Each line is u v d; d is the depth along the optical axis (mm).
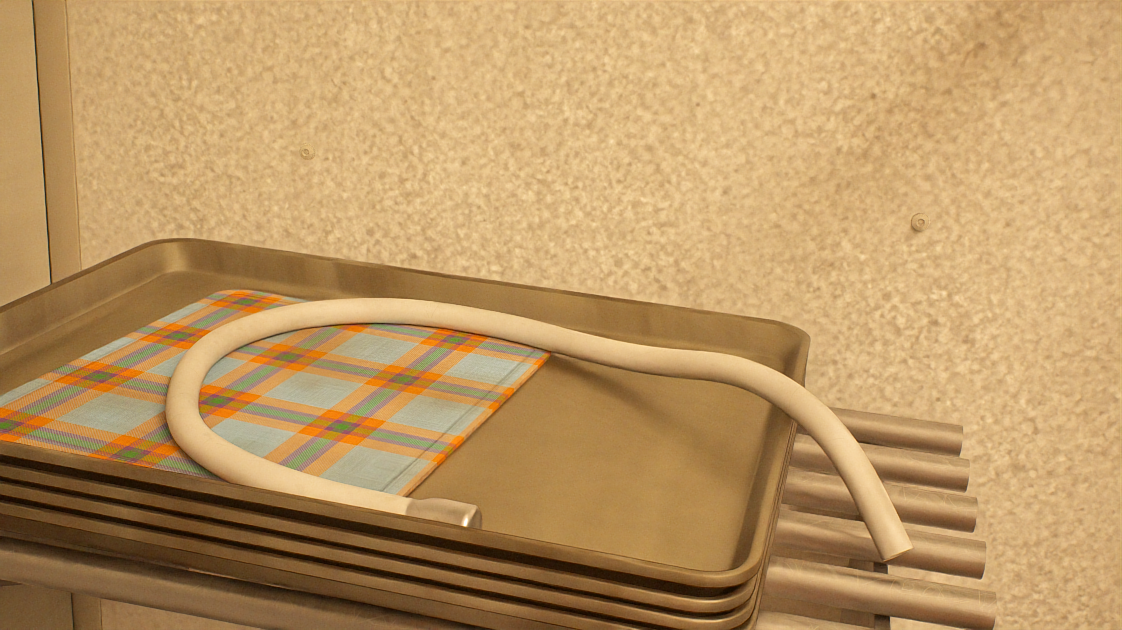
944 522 701
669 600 504
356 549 545
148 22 869
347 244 886
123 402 668
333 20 840
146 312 810
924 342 818
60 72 891
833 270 817
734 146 807
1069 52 747
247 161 884
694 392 742
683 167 818
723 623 508
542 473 627
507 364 757
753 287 832
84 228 928
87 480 563
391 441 644
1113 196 766
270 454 621
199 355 697
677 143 814
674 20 792
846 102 784
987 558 853
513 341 795
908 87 773
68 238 930
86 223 927
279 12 846
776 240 819
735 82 795
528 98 827
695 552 563
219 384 700
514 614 524
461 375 735
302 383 709
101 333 769
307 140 869
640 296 851
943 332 814
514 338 786
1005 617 863
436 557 526
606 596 519
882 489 614
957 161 780
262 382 706
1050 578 848
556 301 828
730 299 838
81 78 892
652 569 502
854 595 612
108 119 897
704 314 808
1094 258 780
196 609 570
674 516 594
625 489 617
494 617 538
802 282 824
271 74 861
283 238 896
